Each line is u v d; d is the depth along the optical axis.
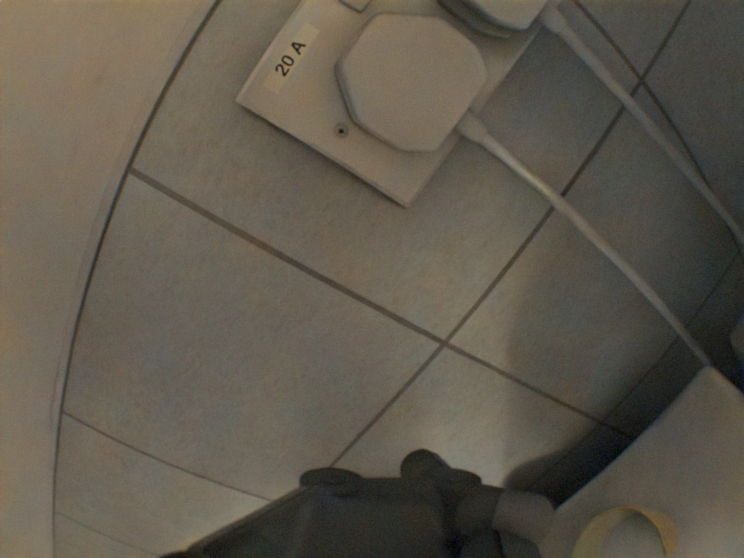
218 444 0.245
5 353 0.195
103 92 0.148
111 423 0.227
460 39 0.120
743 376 0.338
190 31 0.141
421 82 0.125
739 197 0.223
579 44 0.131
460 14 0.130
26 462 0.242
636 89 0.179
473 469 0.295
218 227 0.183
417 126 0.132
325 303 0.209
